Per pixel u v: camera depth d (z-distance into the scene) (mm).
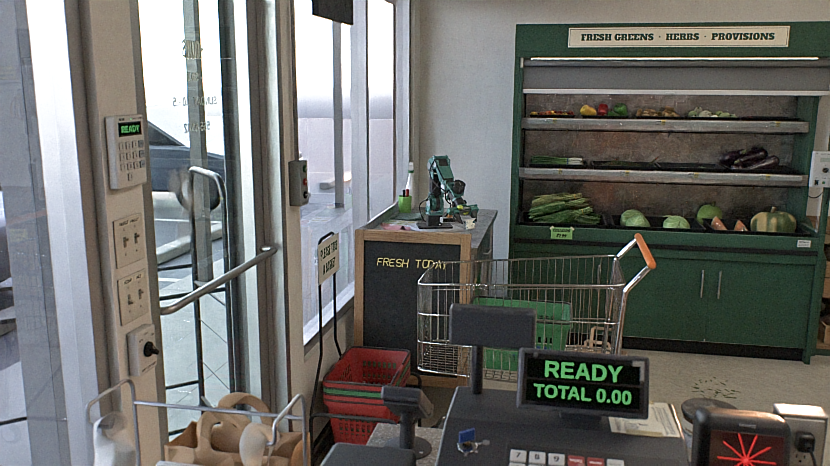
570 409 1182
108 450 1249
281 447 1592
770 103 4765
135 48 1738
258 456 1190
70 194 1607
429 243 3458
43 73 1562
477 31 5056
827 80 4115
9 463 3198
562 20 4935
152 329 1811
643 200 5040
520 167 4798
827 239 4558
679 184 4638
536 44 4323
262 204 2698
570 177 4740
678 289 4467
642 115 4713
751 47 4105
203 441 1501
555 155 5094
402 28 4880
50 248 1645
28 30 1620
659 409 1240
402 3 4847
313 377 3156
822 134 4766
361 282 3539
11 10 1619
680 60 4210
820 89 4131
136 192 1769
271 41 2587
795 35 4050
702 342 4530
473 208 3566
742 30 4096
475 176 5257
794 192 4719
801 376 4209
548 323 2858
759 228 4476
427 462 1457
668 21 4810
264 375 2790
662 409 1240
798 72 4136
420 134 5274
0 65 1650
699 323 4483
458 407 1244
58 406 1804
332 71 3443
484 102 5142
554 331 2875
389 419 2955
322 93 3314
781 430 1215
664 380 4140
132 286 1759
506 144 5170
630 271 4501
